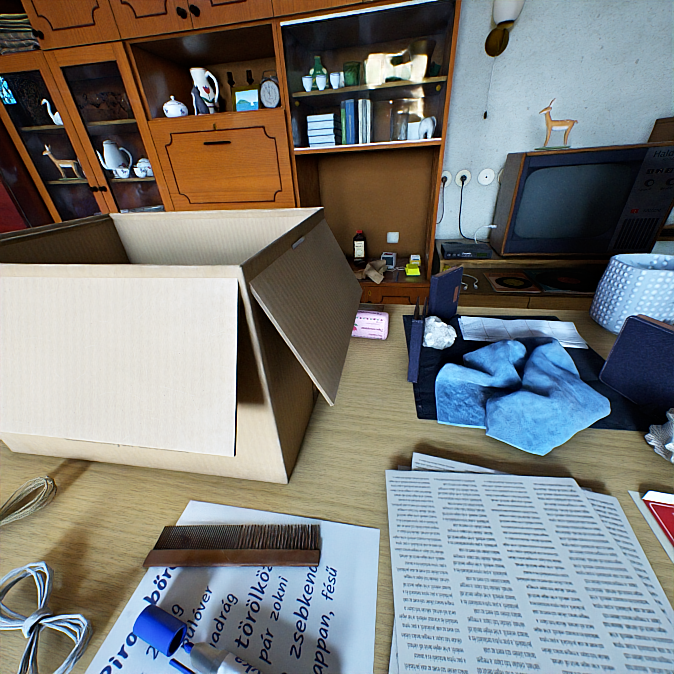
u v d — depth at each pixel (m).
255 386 0.277
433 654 0.220
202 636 0.242
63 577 0.284
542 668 0.212
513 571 0.260
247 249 0.525
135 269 0.236
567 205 1.319
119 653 0.238
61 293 0.251
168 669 0.228
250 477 0.353
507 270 1.844
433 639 0.226
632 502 0.315
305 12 1.171
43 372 0.258
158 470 0.376
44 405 0.259
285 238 0.308
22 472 0.386
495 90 1.500
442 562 0.267
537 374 0.418
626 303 0.547
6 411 0.266
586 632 0.227
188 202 1.632
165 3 1.237
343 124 1.460
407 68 1.369
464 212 1.788
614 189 1.269
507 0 1.232
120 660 0.234
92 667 0.232
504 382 0.438
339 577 0.270
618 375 0.444
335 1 1.135
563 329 0.599
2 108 1.586
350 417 0.435
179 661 0.232
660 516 0.301
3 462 0.401
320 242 0.415
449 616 0.237
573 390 0.408
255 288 0.237
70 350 0.252
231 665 0.216
